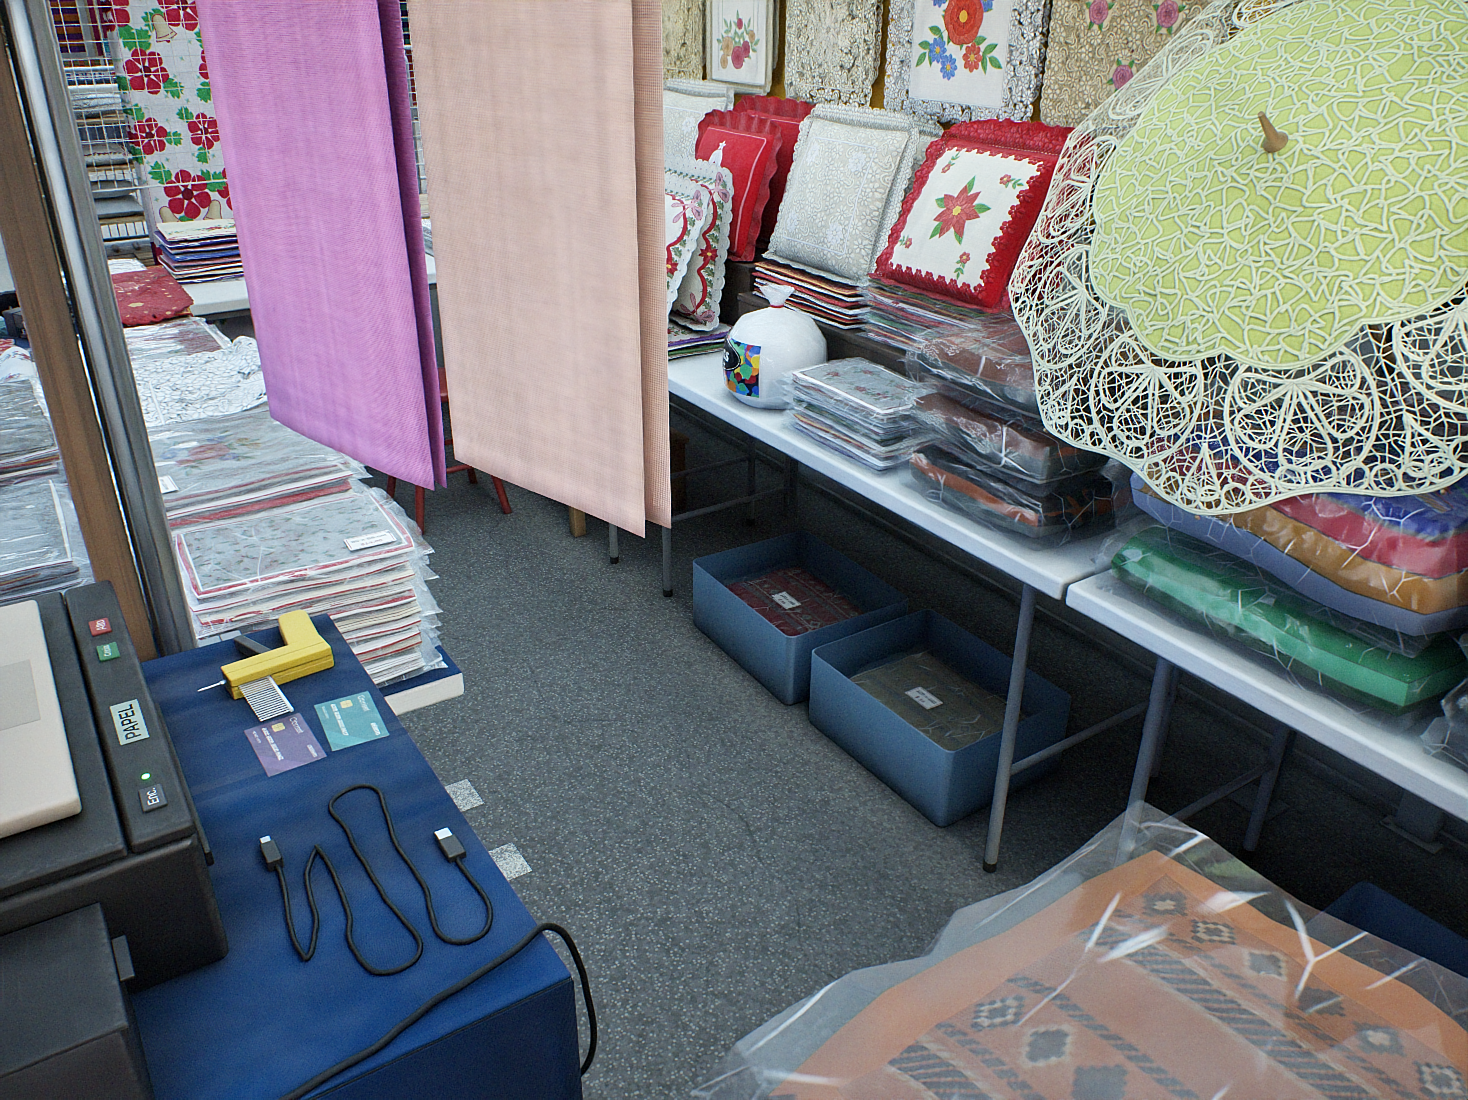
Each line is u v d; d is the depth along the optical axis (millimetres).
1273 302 1448
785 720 2750
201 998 801
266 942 849
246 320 4016
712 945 2105
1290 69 1526
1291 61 1534
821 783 2535
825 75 2985
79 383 1086
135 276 3096
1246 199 1487
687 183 2816
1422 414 1731
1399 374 1922
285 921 868
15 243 1013
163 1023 781
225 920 868
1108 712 2787
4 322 3153
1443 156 1358
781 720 2750
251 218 742
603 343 557
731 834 2381
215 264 3591
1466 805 1344
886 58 2847
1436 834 2349
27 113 990
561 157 532
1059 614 3149
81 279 1055
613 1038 1916
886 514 3695
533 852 2327
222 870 917
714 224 2858
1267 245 1459
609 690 2861
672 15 3514
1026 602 2002
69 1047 646
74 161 1016
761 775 2559
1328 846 2352
